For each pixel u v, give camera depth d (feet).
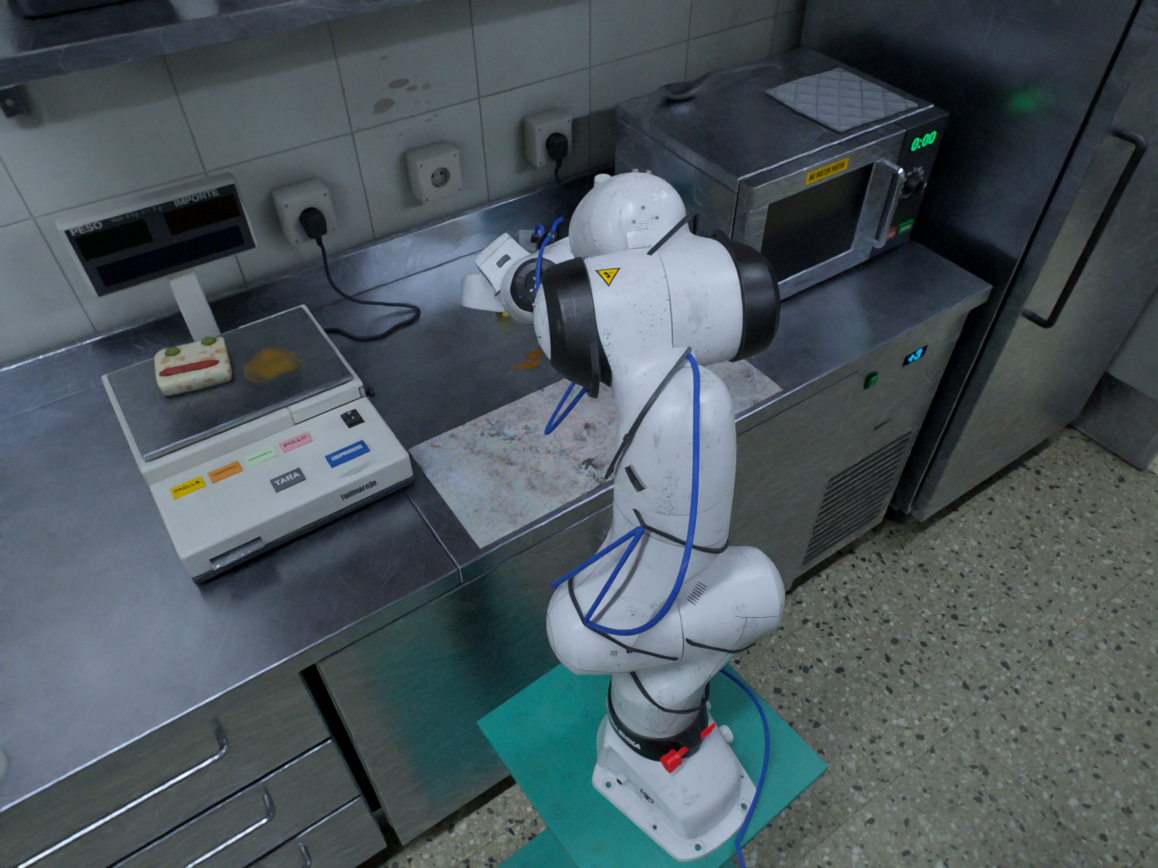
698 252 2.331
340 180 4.829
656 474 2.261
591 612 2.550
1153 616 7.092
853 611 7.096
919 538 7.646
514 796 5.993
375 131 4.771
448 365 4.805
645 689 3.031
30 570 3.793
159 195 3.823
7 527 3.963
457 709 4.649
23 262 4.126
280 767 4.073
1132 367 7.868
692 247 2.355
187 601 3.684
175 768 3.574
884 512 7.117
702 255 2.319
